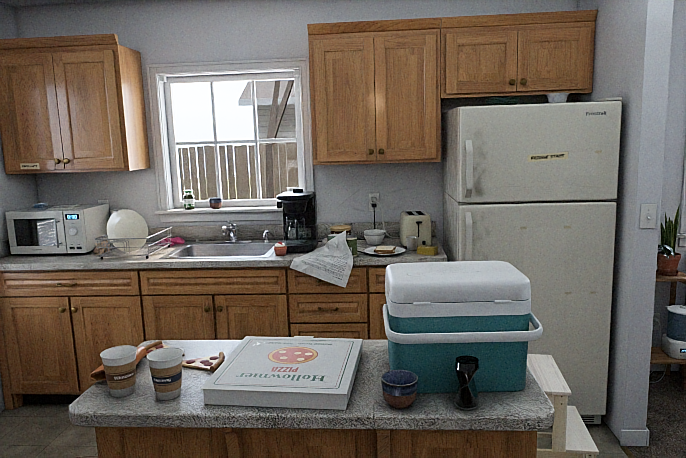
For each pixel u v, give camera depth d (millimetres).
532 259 2752
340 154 3187
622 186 2694
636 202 2552
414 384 1306
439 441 1421
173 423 1336
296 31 3406
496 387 1387
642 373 2685
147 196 3655
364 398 1380
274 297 3069
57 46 3222
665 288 3498
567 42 2999
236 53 3455
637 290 2619
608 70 2833
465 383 1280
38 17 3511
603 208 2684
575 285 2758
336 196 3559
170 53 3486
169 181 3663
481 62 3044
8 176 3421
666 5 2402
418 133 3135
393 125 3138
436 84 3101
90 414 1351
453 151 2923
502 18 2993
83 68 3219
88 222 3342
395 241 3423
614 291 2811
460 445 1417
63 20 3503
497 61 3037
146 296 3126
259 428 1449
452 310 1350
